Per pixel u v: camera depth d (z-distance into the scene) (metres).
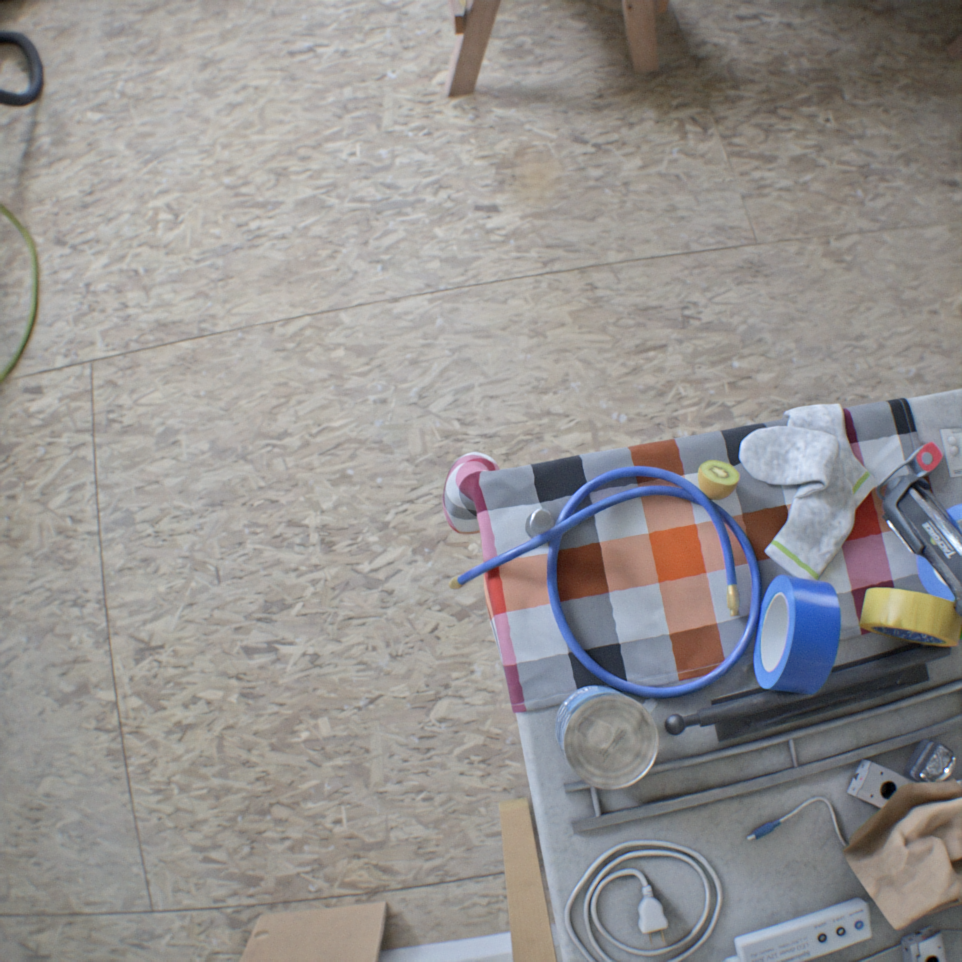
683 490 0.849
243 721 1.504
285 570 1.575
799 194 1.781
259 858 1.439
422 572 1.575
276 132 1.821
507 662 0.822
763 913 0.752
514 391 1.663
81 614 1.550
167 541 1.588
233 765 1.482
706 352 1.684
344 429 1.644
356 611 1.557
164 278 1.729
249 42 1.893
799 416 0.874
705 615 0.828
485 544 0.852
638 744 0.694
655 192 1.777
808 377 1.672
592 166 1.793
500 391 1.663
